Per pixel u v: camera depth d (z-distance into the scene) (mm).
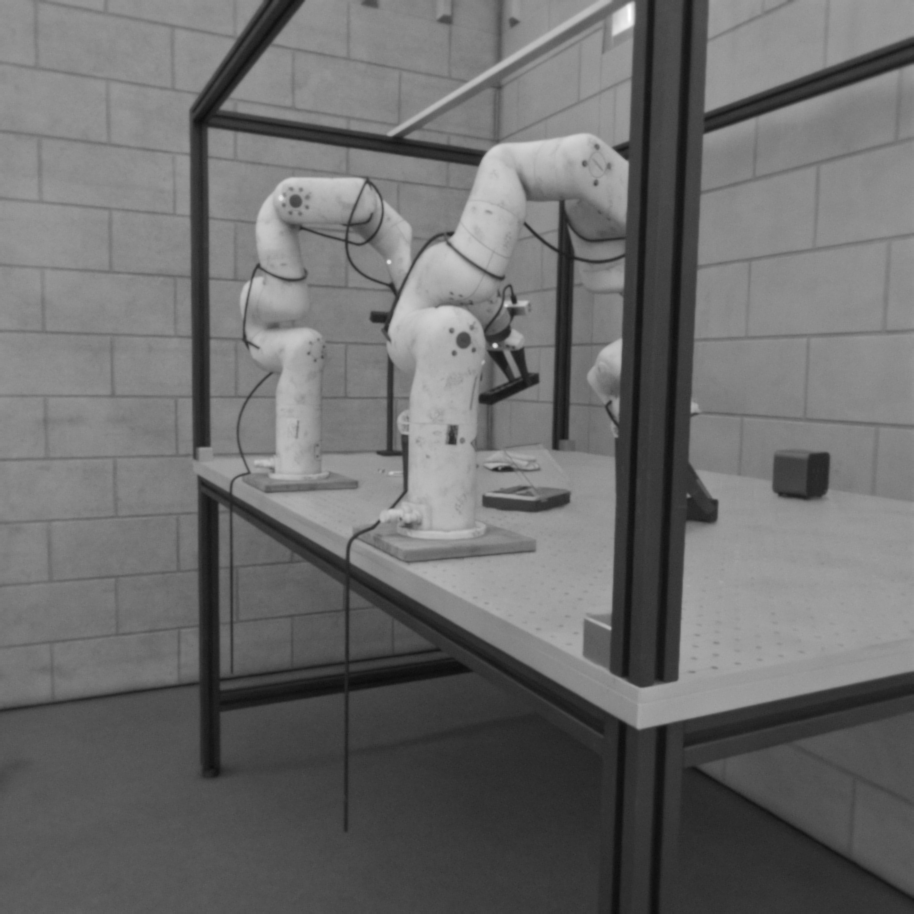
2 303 2689
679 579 671
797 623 850
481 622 888
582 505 1609
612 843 717
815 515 1542
